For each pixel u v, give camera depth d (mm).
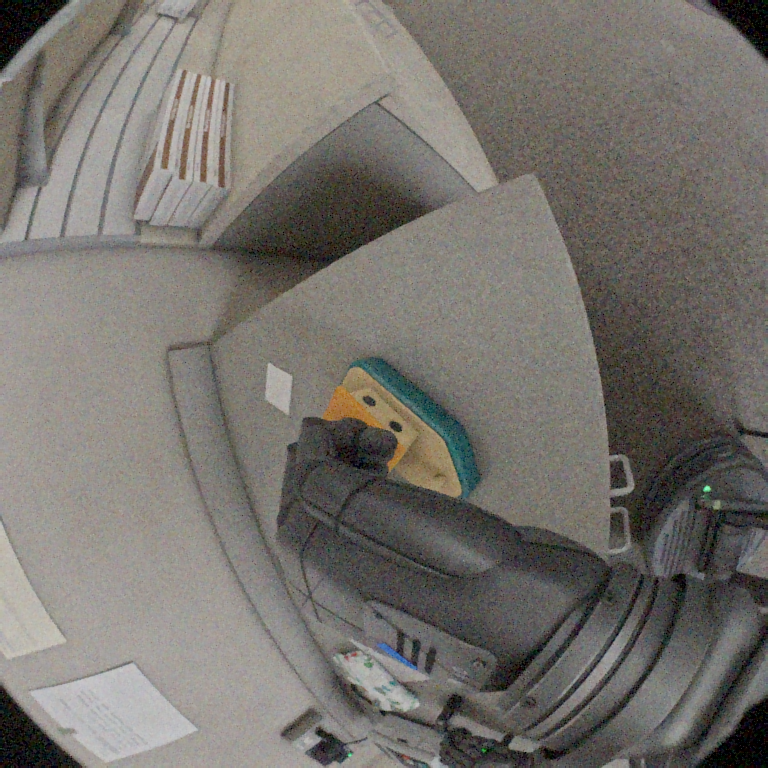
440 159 435
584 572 55
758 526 283
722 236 508
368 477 87
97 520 281
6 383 188
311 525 86
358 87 251
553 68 667
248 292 595
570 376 200
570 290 191
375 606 69
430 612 63
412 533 71
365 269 285
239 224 482
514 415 228
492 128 897
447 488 230
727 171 403
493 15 673
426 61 748
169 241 437
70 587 196
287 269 690
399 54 430
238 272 579
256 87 358
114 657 194
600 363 868
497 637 52
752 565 427
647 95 491
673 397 724
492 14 672
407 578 70
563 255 189
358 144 362
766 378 468
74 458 276
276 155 339
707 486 493
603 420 190
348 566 76
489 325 230
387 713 414
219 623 380
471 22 746
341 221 594
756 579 249
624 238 744
